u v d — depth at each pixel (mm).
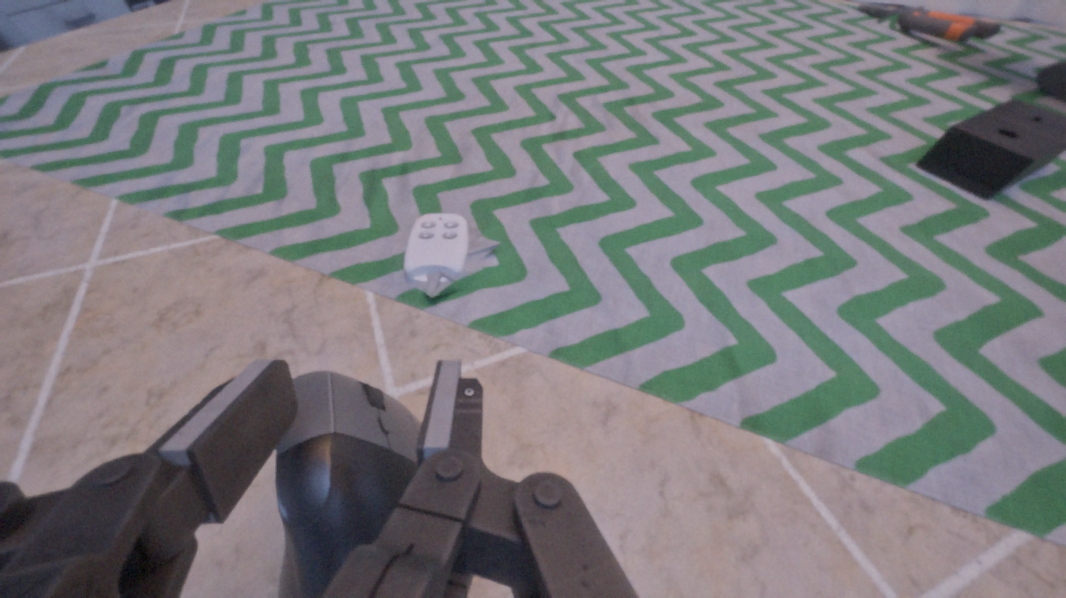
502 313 242
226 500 86
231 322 236
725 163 349
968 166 321
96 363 217
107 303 243
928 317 245
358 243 279
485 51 502
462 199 312
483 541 69
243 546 165
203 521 81
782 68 481
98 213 296
